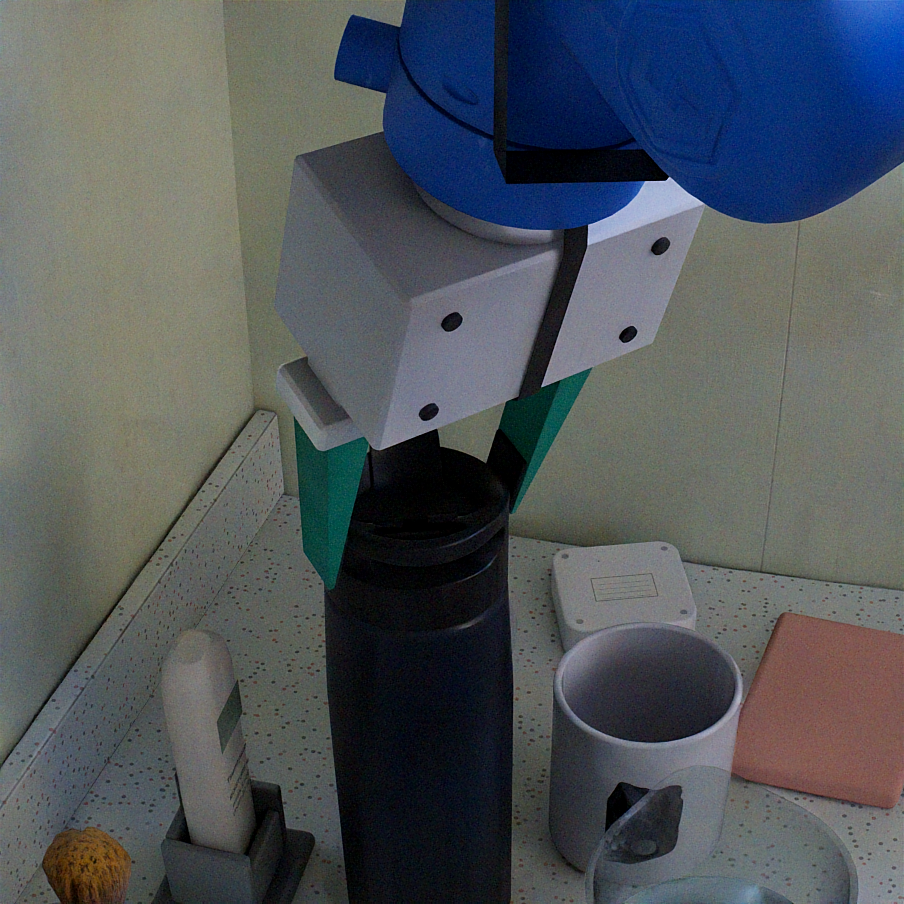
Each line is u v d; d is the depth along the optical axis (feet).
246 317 3.018
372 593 1.834
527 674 2.684
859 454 2.775
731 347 2.758
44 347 2.281
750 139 1.041
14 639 2.248
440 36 1.334
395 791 1.965
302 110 2.801
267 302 2.991
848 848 2.283
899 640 2.653
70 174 2.309
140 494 2.637
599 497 2.966
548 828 2.354
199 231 2.772
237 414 3.021
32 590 2.294
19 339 2.208
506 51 1.235
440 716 1.906
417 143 1.410
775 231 2.646
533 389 1.615
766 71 1.019
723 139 1.053
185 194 2.701
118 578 2.579
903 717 2.478
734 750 2.432
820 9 1.008
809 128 1.018
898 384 2.697
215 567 2.845
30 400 2.253
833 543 2.867
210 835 2.108
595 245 1.503
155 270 2.618
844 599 2.838
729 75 1.032
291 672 2.687
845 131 1.020
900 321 2.648
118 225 2.474
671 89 1.072
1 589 2.204
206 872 2.107
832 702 2.522
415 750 1.925
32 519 2.282
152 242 2.597
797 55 1.009
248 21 2.759
